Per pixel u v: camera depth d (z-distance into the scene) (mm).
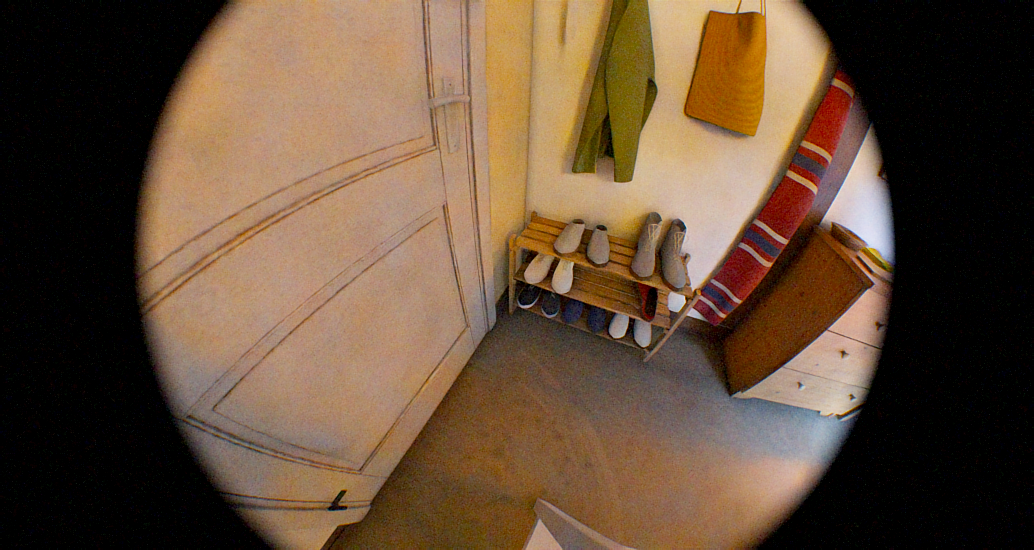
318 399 334
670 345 1067
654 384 905
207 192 138
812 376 479
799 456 442
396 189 423
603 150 773
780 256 669
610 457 676
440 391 833
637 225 958
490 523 503
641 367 983
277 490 216
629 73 558
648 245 823
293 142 222
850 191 381
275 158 207
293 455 272
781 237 573
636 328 1007
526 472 652
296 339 287
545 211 1139
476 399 882
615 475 619
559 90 786
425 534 450
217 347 162
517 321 1224
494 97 625
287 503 229
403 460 650
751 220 684
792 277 621
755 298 820
